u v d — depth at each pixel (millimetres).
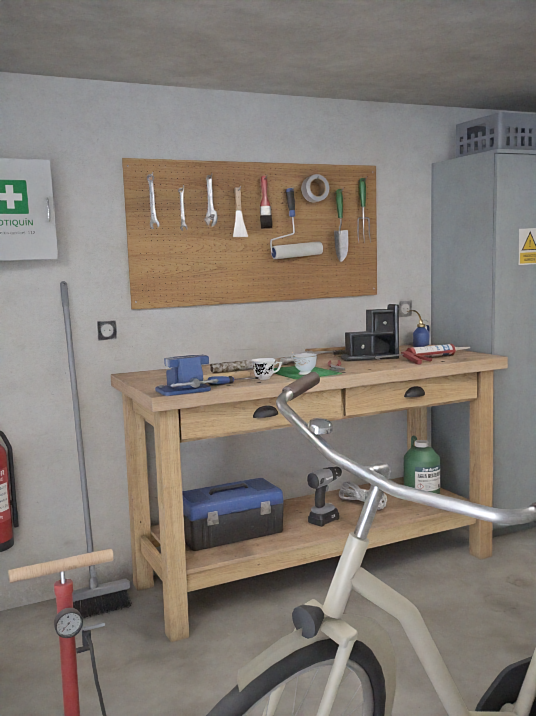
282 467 3274
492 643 2448
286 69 2667
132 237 2836
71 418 2833
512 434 3267
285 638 1184
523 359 3245
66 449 2839
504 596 2775
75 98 2708
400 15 2123
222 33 2227
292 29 2212
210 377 2518
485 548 3113
